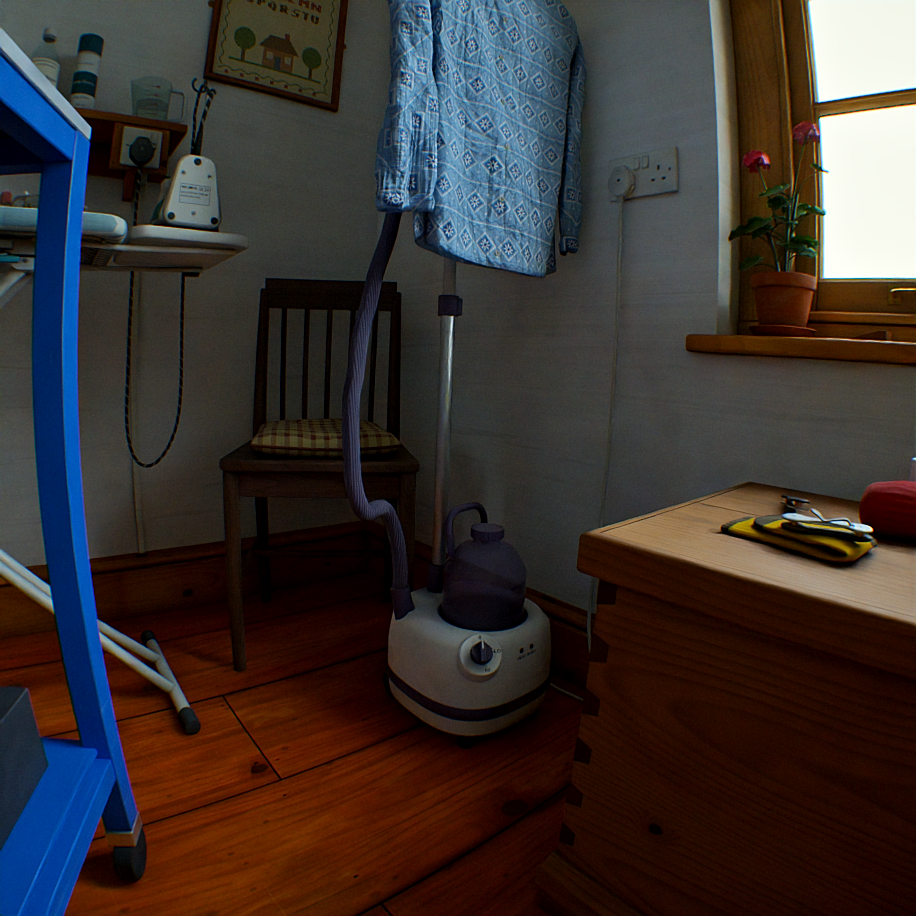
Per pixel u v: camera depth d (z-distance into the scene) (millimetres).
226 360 1371
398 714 983
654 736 451
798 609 340
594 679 503
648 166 911
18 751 406
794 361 756
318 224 1477
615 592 482
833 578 365
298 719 941
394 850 651
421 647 903
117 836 521
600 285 1026
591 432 1069
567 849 532
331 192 1485
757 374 805
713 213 833
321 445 1072
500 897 576
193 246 851
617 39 923
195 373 1322
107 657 1060
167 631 1217
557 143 937
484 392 1295
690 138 844
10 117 317
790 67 771
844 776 319
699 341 850
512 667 880
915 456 625
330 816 706
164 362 1267
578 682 1092
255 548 1266
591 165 1011
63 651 484
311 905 547
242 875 578
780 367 775
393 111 719
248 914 520
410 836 679
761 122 822
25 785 406
